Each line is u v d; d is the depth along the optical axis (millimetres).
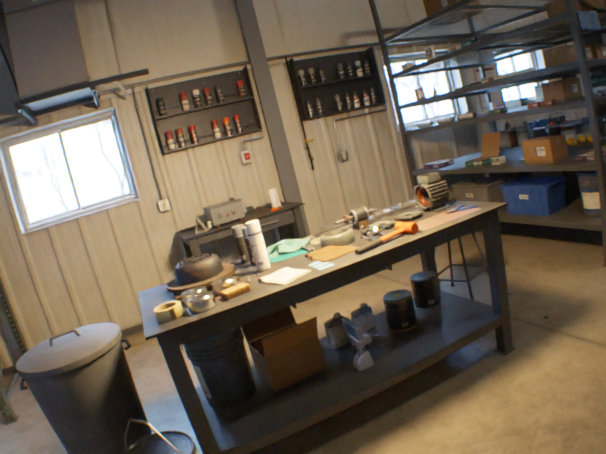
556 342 2254
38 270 3848
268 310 1740
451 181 5647
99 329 1928
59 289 3939
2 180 3633
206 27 4383
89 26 3927
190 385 1639
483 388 2078
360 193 5124
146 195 4205
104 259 4092
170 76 4097
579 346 2134
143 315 1793
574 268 3118
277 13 4703
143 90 4080
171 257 4351
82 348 1725
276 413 1926
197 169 4364
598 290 2655
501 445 1644
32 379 1622
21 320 3794
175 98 4206
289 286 1723
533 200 3612
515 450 1586
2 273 3692
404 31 4311
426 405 2086
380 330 2509
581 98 3471
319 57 4759
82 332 1908
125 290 4196
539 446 1555
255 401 2069
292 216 4053
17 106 3021
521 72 3313
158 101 4066
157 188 4238
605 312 2361
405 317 2401
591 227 3020
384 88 5118
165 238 4312
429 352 2118
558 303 2679
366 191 5141
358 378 2058
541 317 2580
